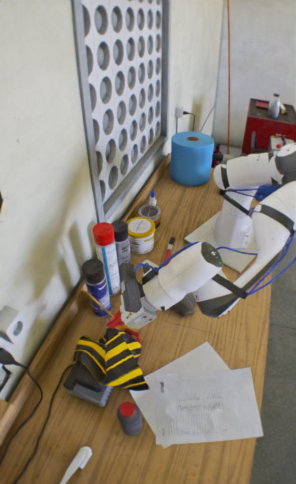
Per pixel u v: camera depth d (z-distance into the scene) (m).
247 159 0.953
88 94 0.792
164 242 1.271
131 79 1.194
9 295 0.670
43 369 0.824
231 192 1.120
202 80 2.583
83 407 0.745
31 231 0.713
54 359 0.855
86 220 1.000
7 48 0.474
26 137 0.611
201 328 0.949
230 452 0.651
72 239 0.932
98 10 0.810
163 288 0.631
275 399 1.519
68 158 0.803
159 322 0.968
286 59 3.136
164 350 0.889
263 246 0.664
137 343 0.823
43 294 0.823
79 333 0.931
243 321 0.966
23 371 0.775
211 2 2.256
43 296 0.825
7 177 0.585
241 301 1.031
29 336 0.783
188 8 1.594
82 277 1.060
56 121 0.703
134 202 1.396
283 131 2.085
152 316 0.674
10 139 0.564
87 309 1.005
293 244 2.542
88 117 0.828
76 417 0.722
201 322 0.967
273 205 0.657
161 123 1.691
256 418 0.716
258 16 2.902
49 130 0.686
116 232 0.973
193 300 1.014
